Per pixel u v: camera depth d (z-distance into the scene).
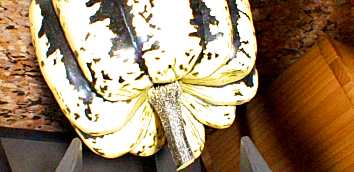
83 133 0.300
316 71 0.553
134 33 0.262
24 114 0.484
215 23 0.268
